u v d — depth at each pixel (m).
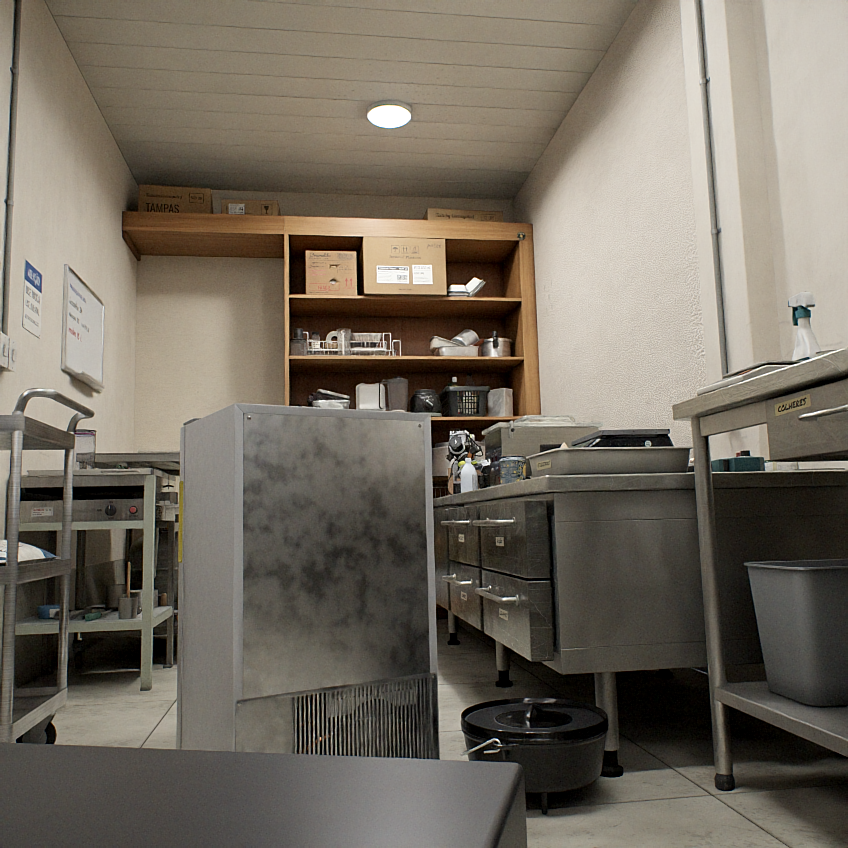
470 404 5.170
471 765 0.480
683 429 3.213
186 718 1.891
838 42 2.262
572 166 4.530
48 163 3.541
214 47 3.886
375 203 5.682
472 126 4.734
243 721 1.606
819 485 1.987
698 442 1.846
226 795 0.438
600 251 4.107
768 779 1.816
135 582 4.069
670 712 2.455
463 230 5.250
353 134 4.794
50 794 0.448
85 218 4.128
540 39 3.891
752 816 1.597
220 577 1.709
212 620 1.746
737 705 1.682
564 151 4.668
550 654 1.855
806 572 1.573
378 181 5.462
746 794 1.723
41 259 3.439
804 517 1.980
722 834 1.512
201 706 1.789
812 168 2.382
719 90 2.719
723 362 2.667
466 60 4.052
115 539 4.721
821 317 2.345
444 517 3.011
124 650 4.003
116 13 3.610
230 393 5.359
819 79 2.347
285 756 0.509
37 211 3.392
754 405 1.619
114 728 2.440
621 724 2.329
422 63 4.068
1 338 2.864
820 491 1.995
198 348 5.367
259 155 5.033
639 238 3.625
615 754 1.878
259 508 1.679
